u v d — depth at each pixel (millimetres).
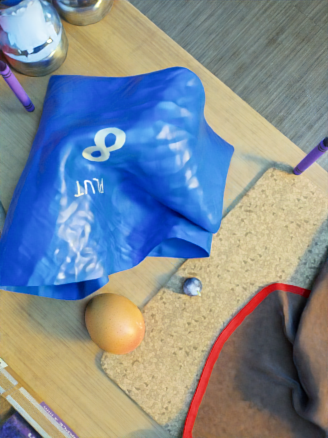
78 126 355
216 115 441
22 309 416
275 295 405
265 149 436
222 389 399
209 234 411
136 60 449
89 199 362
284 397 397
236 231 421
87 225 361
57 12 450
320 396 361
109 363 405
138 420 401
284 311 395
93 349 410
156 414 399
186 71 368
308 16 1449
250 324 407
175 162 363
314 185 427
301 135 1393
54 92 414
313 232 421
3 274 358
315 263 417
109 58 450
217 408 397
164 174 367
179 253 420
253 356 399
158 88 364
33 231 349
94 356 409
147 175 373
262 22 1447
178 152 362
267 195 426
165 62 449
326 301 399
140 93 371
